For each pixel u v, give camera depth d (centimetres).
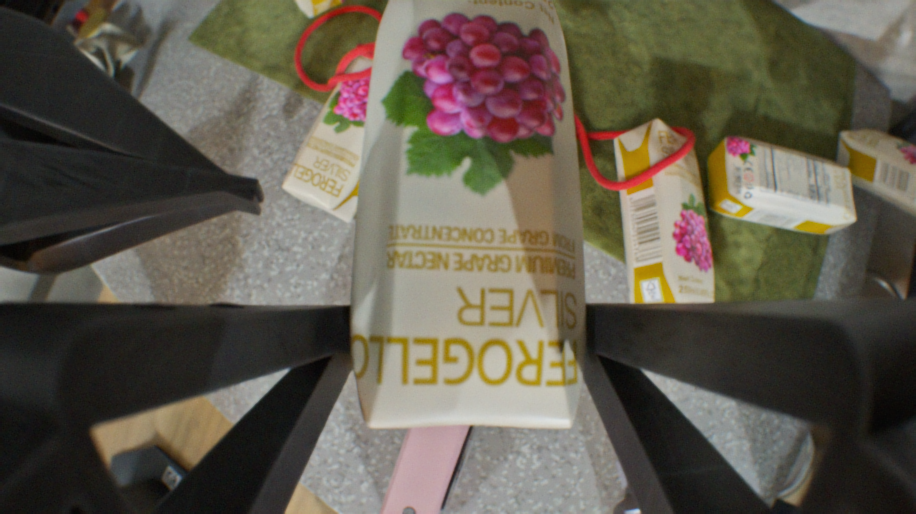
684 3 30.2
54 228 5.9
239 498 5.4
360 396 7.6
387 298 7.5
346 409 25.3
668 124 27.6
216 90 32.1
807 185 21.7
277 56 31.7
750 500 5.1
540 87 8.6
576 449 23.7
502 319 7.5
